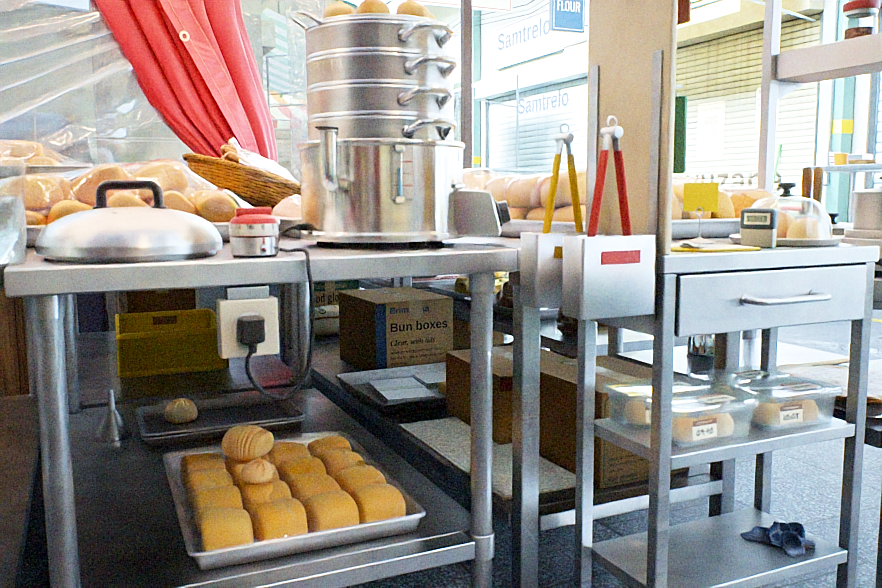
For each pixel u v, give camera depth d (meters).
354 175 1.335
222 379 2.619
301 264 1.183
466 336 3.343
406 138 1.330
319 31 1.357
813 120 7.656
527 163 12.539
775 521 1.467
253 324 1.133
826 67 1.604
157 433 1.899
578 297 1.145
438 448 1.849
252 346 1.141
